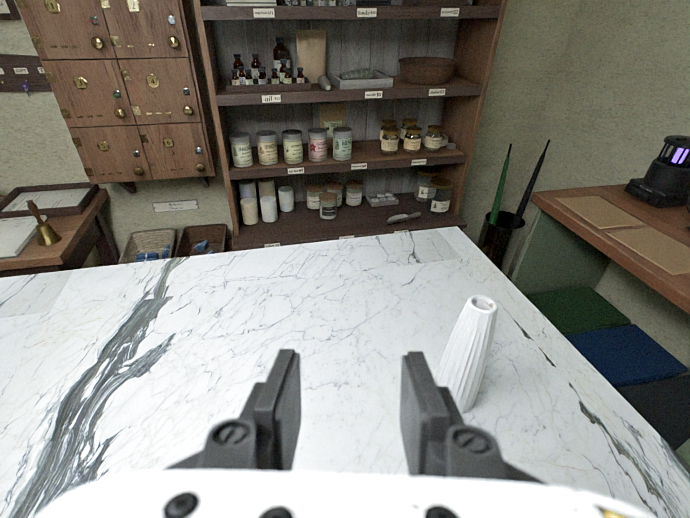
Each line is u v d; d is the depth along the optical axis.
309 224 1.625
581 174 1.623
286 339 0.730
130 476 0.060
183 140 1.334
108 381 0.650
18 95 1.355
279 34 1.388
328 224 1.626
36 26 1.077
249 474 0.060
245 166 1.413
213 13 1.094
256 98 1.250
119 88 1.205
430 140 1.525
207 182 1.632
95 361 0.685
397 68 1.538
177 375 0.661
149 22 1.121
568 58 1.623
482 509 0.054
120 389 0.637
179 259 0.948
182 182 1.654
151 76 1.202
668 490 0.511
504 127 1.799
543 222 1.318
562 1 1.522
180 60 1.192
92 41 1.097
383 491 0.057
